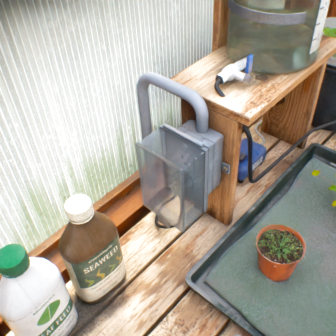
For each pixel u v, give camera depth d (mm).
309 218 780
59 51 589
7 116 571
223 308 625
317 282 678
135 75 739
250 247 734
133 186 865
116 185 848
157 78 646
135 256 739
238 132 621
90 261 593
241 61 652
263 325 626
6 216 653
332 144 952
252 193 845
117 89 720
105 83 690
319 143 956
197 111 615
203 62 706
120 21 653
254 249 731
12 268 484
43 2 536
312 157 913
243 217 758
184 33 794
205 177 626
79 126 689
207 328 635
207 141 625
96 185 796
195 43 837
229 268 702
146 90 695
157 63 772
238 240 746
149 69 762
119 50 681
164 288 689
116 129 767
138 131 823
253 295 660
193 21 799
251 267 699
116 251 634
